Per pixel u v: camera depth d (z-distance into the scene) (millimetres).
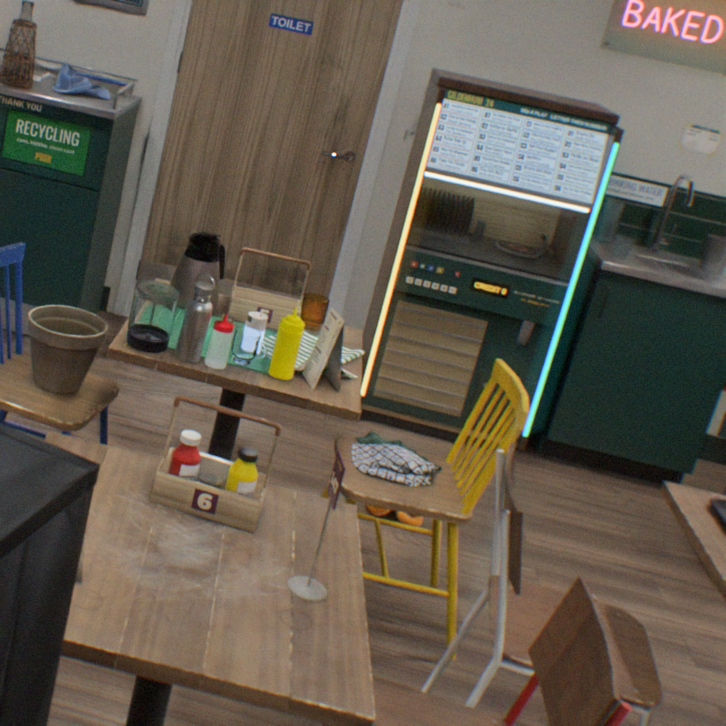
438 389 4699
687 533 2650
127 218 5340
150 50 5126
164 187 5273
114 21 5120
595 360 4620
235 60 5075
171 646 1796
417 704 2265
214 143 5184
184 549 2086
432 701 2285
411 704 2261
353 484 3170
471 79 4681
